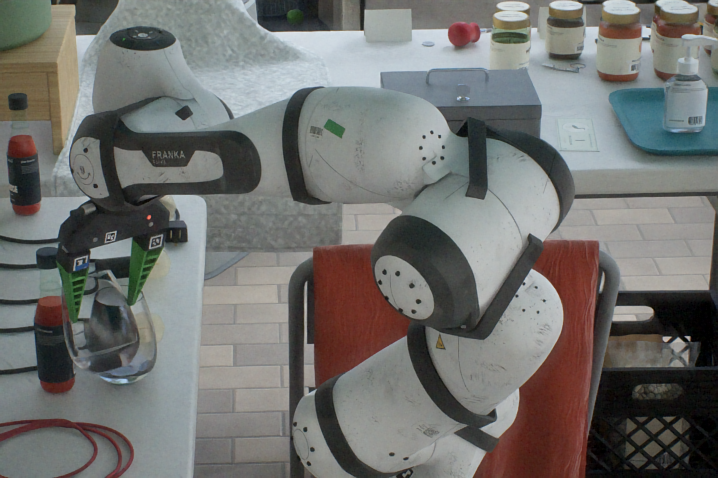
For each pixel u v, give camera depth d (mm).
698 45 3009
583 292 2430
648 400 3309
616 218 4608
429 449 1878
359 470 1839
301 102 1702
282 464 3516
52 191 2877
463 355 1692
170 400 2230
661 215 4626
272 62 3397
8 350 2350
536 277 1684
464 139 1670
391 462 1845
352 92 1679
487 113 2947
